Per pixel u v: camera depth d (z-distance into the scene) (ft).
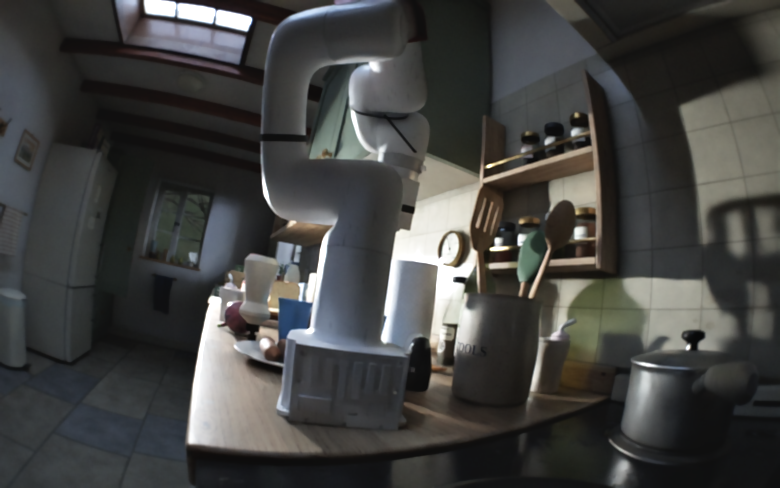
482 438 0.973
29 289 4.739
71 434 2.938
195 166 12.165
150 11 4.925
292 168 1.248
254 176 13.452
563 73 2.181
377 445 0.829
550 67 2.358
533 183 2.327
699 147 1.209
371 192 1.167
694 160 1.244
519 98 2.608
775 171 0.752
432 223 3.456
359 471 0.684
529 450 0.864
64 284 5.461
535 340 1.412
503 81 2.885
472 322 1.474
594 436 0.932
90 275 6.855
